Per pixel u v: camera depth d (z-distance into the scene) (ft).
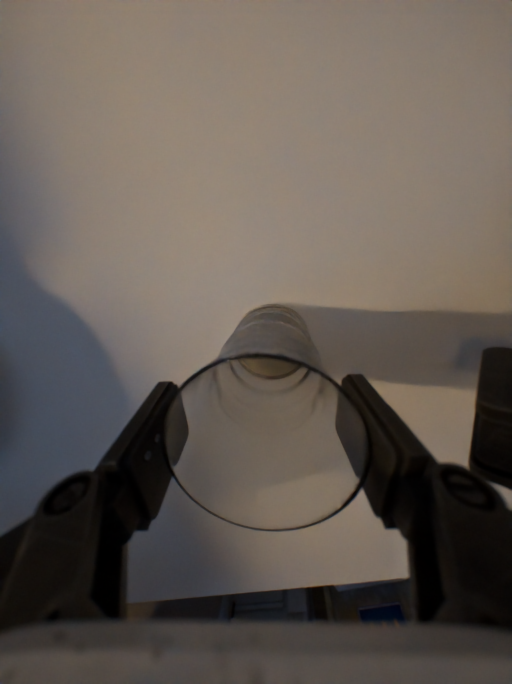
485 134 0.485
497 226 0.528
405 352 0.634
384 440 0.194
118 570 0.178
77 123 0.573
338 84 0.491
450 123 0.487
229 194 0.577
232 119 0.532
